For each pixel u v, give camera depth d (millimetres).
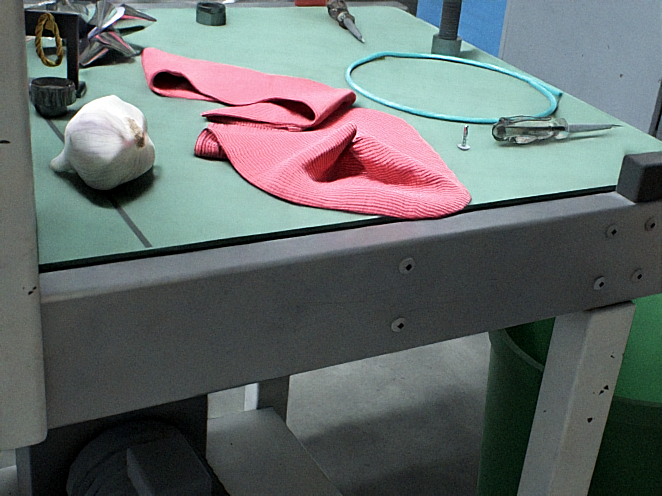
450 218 698
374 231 663
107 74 865
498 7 2956
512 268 722
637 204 768
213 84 859
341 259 634
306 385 1864
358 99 895
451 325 715
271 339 633
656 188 771
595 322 795
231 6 1134
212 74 884
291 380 1872
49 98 747
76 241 592
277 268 610
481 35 3046
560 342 825
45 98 746
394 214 681
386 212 680
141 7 1079
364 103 887
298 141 740
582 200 759
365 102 890
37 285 520
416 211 685
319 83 911
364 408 1824
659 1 2195
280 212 665
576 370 815
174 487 980
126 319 570
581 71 2434
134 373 589
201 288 587
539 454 874
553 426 851
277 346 638
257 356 633
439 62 1036
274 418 1397
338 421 1779
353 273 644
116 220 623
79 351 563
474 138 844
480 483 1434
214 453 1313
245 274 600
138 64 900
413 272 672
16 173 485
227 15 1089
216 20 1041
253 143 729
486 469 1397
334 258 630
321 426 1760
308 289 631
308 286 629
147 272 575
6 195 488
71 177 670
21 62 464
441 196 709
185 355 603
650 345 1514
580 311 799
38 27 781
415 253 665
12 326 521
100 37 891
